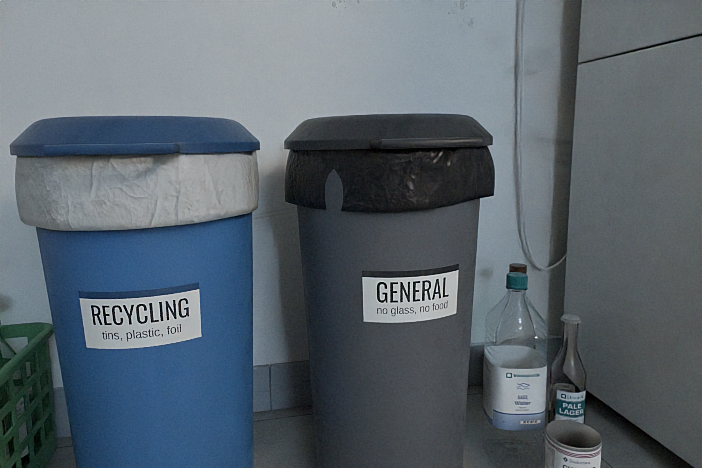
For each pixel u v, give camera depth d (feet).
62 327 2.092
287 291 3.363
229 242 2.177
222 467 2.311
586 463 2.368
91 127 1.862
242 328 2.334
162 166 1.900
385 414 2.335
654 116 2.711
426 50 3.289
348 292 2.260
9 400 2.488
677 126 2.575
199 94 3.058
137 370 2.043
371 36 3.205
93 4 2.874
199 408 2.176
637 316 2.901
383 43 3.227
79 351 2.063
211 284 2.123
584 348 3.373
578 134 3.315
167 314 2.031
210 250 2.096
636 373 2.936
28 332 2.998
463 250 2.310
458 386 2.462
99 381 2.061
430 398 2.352
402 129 2.062
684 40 2.517
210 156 2.022
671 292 2.663
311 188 2.261
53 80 2.895
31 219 2.023
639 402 2.928
